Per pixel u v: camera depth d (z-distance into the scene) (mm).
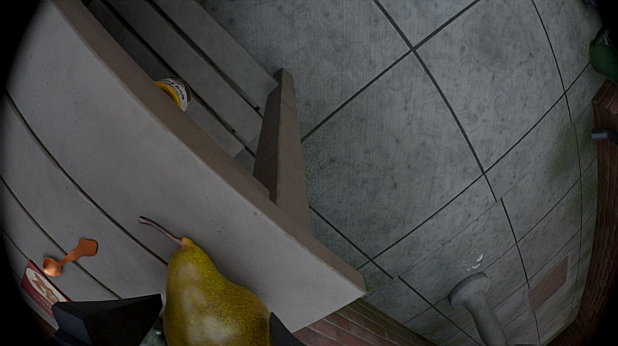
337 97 915
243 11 762
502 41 853
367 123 963
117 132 143
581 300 2390
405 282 1365
